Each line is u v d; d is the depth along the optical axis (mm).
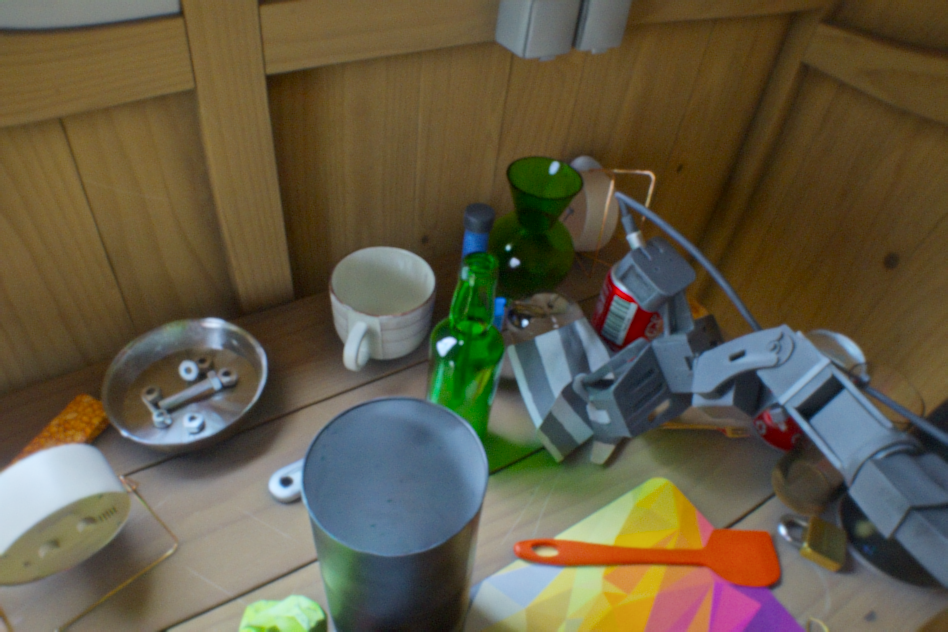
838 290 1026
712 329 541
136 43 446
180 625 450
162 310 671
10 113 431
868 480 323
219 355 621
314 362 640
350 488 405
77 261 578
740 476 585
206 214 623
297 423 586
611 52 760
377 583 315
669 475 580
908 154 858
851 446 347
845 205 967
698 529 538
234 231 605
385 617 342
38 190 513
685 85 877
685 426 615
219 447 561
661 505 552
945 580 285
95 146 518
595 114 820
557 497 554
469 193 796
